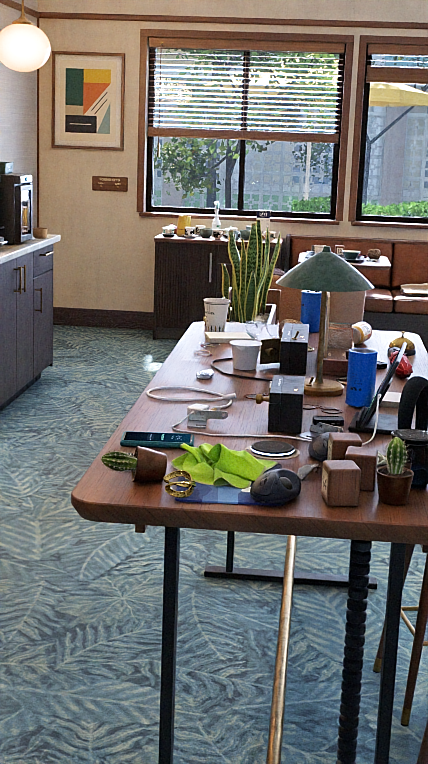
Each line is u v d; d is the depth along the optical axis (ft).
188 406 8.504
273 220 27.743
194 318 27.188
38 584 12.533
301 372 10.225
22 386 20.441
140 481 6.909
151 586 12.594
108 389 22.007
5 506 15.050
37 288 21.126
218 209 27.386
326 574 12.943
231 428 8.256
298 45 26.876
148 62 27.535
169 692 7.218
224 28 26.938
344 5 26.547
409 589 12.781
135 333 28.145
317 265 9.164
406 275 27.245
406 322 26.114
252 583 12.784
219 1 26.812
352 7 26.539
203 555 13.573
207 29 26.983
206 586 12.651
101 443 18.225
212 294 27.010
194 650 11.081
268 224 27.276
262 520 6.426
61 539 13.924
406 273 27.239
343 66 27.171
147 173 28.222
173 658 7.170
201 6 26.879
